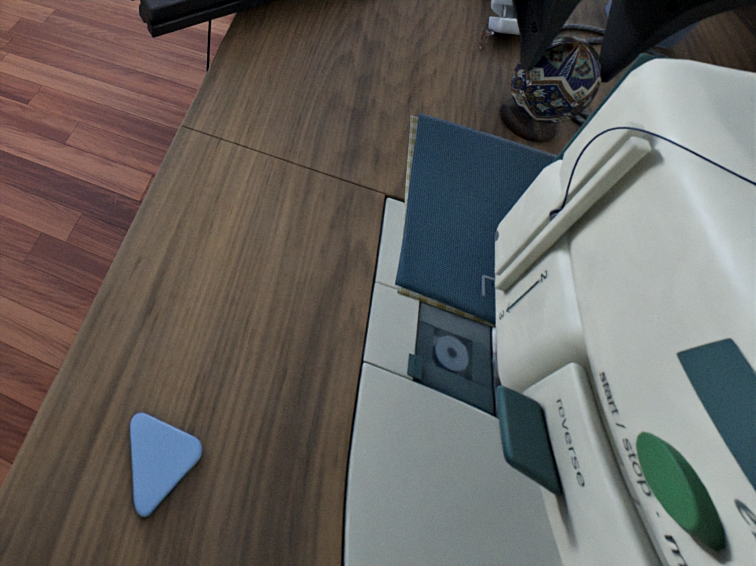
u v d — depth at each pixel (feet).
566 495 0.665
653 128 0.637
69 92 4.723
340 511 0.939
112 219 3.875
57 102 4.640
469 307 1.179
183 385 1.066
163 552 0.902
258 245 1.277
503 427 0.699
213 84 1.638
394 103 1.600
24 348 3.258
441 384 1.083
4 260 3.648
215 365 1.093
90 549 0.905
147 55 5.068
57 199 3.982
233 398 1.051
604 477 0.615
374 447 0.999
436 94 1.629
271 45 1.767
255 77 1.662
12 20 5.393
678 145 0.577
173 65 4.980
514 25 1.744
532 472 0.673
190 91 4.754
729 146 0.584
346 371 1.089
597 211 0.697
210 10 1.812
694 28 1.869
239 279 1.220
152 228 1.302
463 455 0.999
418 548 0.922
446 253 1.268
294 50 1.752
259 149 1.471
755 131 0.598
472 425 1.029
